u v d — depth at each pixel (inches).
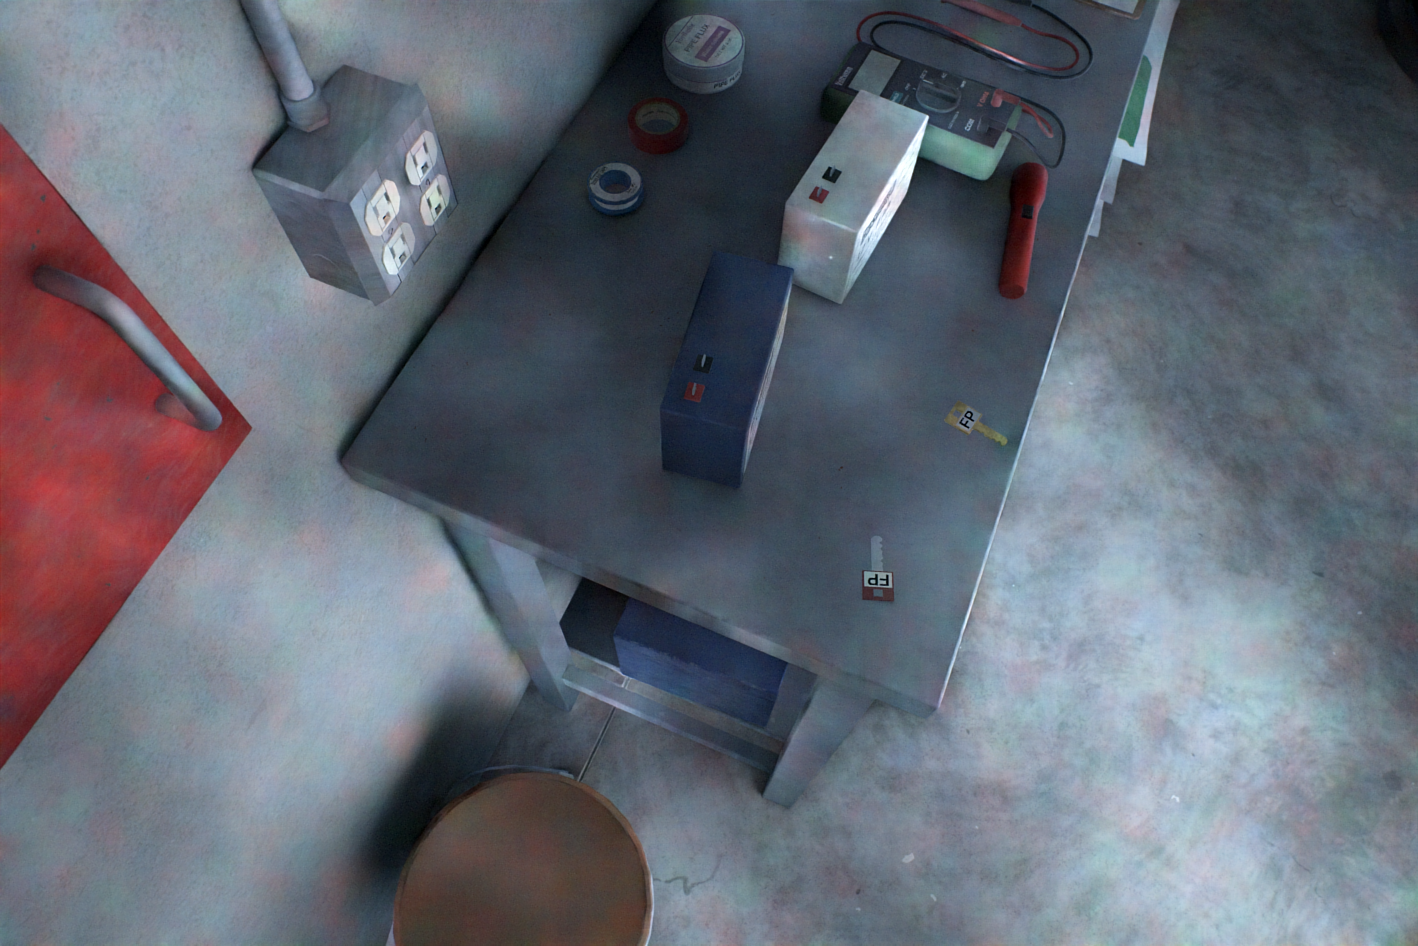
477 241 33.62
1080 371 75.31
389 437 29.94
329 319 27.00
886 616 27.80
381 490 30.45
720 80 36.60
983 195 35.18
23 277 11.87
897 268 33.52
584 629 54.98
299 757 35.30
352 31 23.40
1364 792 61.31
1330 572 68.20
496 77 30.65
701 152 35.71
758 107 36.85
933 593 28.16
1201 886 58.48
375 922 50.96
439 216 25.67
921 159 35.89
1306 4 96.21
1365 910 58.12
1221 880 58.67
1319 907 58.12
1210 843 59.64
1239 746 62.42
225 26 19.69
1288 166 86.02
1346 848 59.72
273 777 33.94
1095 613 66.30
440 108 28.30
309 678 33.79
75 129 17.35
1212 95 89.85
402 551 37.23
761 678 46.27
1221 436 73.03
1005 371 31.73
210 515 25.18
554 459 29.76
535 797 46.03
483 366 31.21
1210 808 60.60
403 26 25.20
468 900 43.88
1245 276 80.14
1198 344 76.84
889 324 32.44
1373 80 91.47
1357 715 63.57
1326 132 88.12
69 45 16.65
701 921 56.85
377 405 31.31
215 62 19.79
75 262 12.50
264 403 25.61
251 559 27.72
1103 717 63.05
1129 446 72.38
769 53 38.23
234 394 24.30
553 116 35.55
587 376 31.15
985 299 33.04
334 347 27.75
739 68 36.99
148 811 27.43
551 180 34.87
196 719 28.03
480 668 52.00
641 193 34.59
